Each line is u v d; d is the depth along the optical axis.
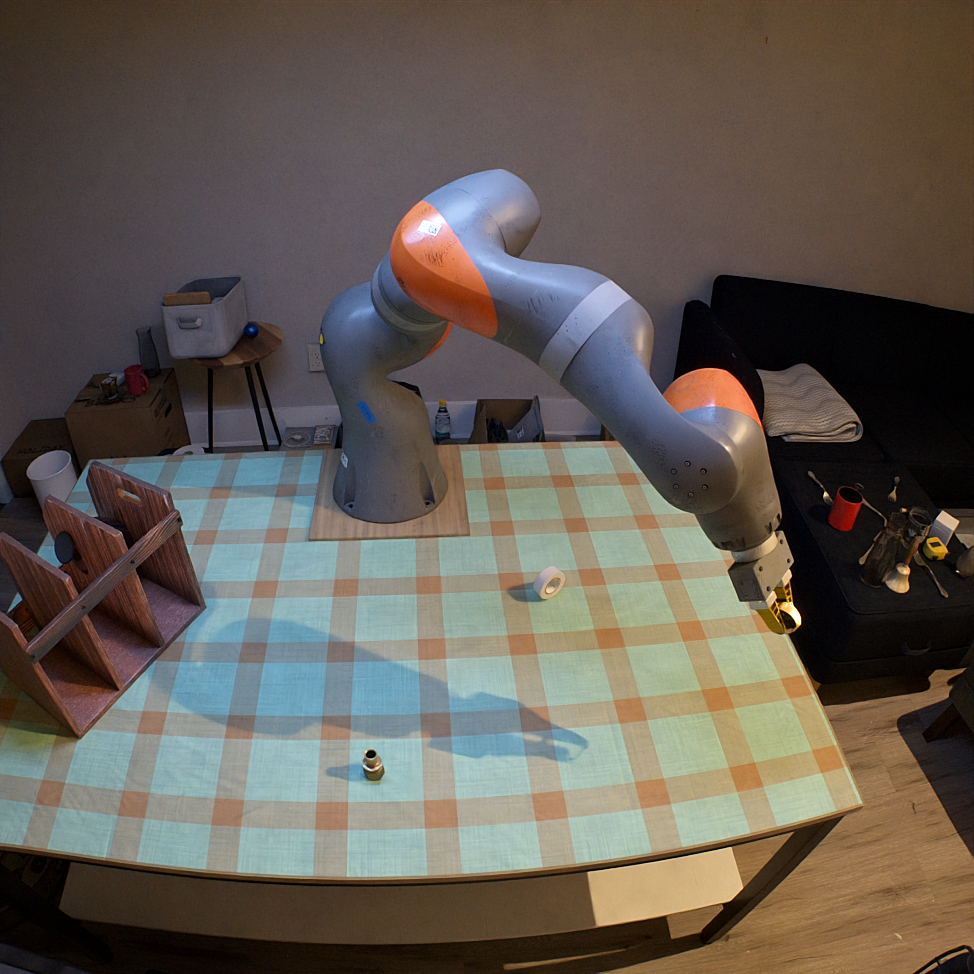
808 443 2.176
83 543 0.977
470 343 2.731
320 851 0.794
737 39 2.029
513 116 2.201
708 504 0.706
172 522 0.997
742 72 2.109
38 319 2.440
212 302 2.378
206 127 2.103
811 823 0.823
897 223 2.484
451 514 1.358
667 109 2.203
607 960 1.247
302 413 2.827
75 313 2.454
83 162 2.093
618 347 0.721
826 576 1.683
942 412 2.467
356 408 1.219
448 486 1.433
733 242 2.535
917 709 1.761
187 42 1.897
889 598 1.563
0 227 2.173
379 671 1.049
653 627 1.132
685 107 2.198
